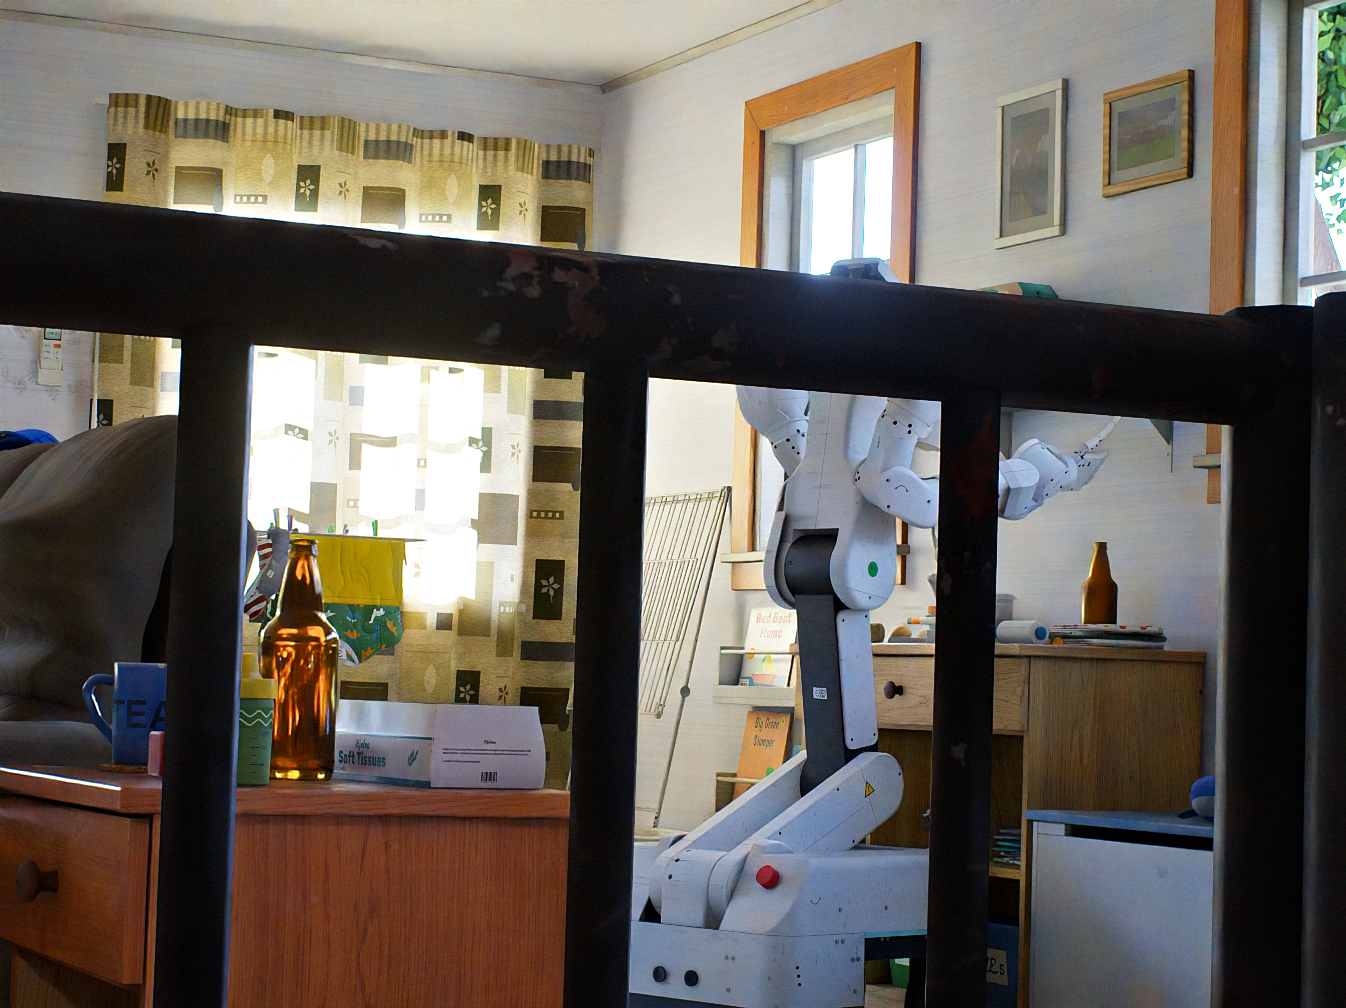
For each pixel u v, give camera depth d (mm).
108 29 7998
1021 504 5781
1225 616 418
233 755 349
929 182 6935
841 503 5725
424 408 8271
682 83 8160
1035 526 6447
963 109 6816
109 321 345
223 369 349
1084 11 6389
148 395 7931
